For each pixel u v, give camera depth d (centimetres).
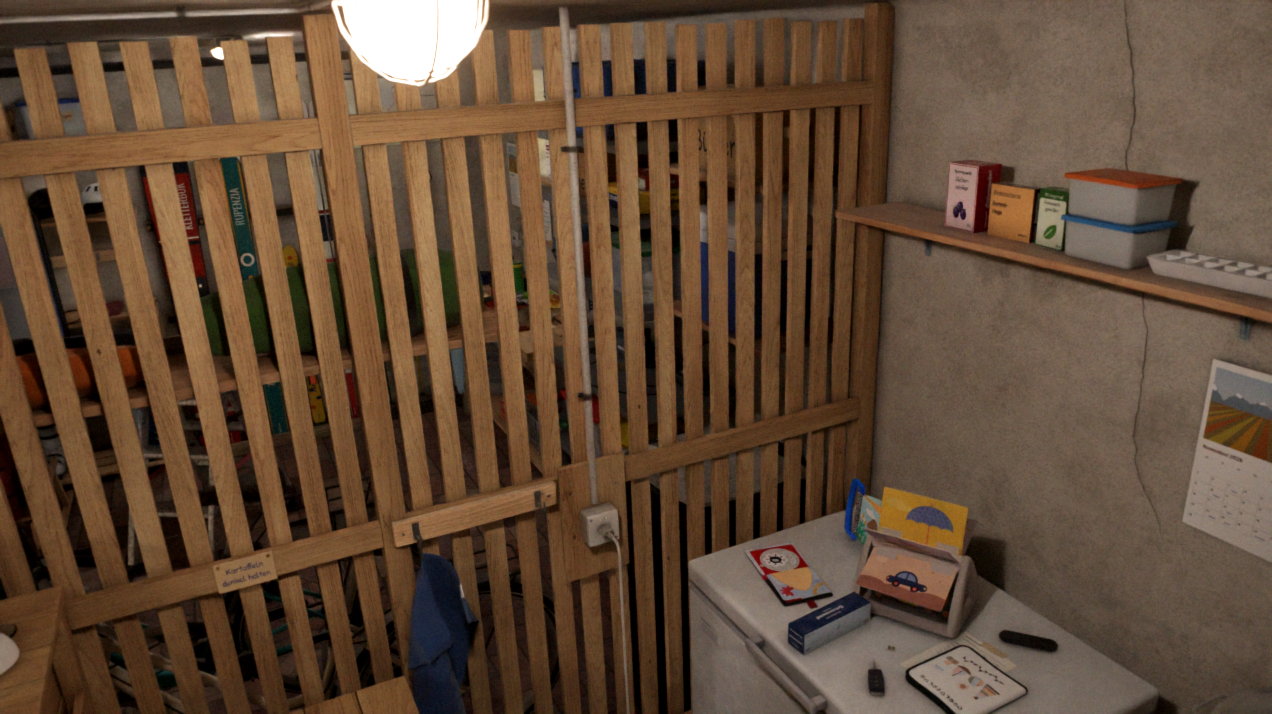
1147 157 174.3
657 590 277.1
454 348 203.5
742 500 254.3
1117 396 190.7
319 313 184.9
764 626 208.8
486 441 211.3
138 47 156.8
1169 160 170.4
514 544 409.4
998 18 200.0
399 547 205.6
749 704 220.5
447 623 219.9
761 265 252.0
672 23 327.7
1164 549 187.2
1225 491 171.9
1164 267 158.4
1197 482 176.9
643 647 252.9
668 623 254.6
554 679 290.3
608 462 223.9
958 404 234.9
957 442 236.8
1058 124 191.4
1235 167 160.2
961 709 178.2
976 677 186.6
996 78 203.1
